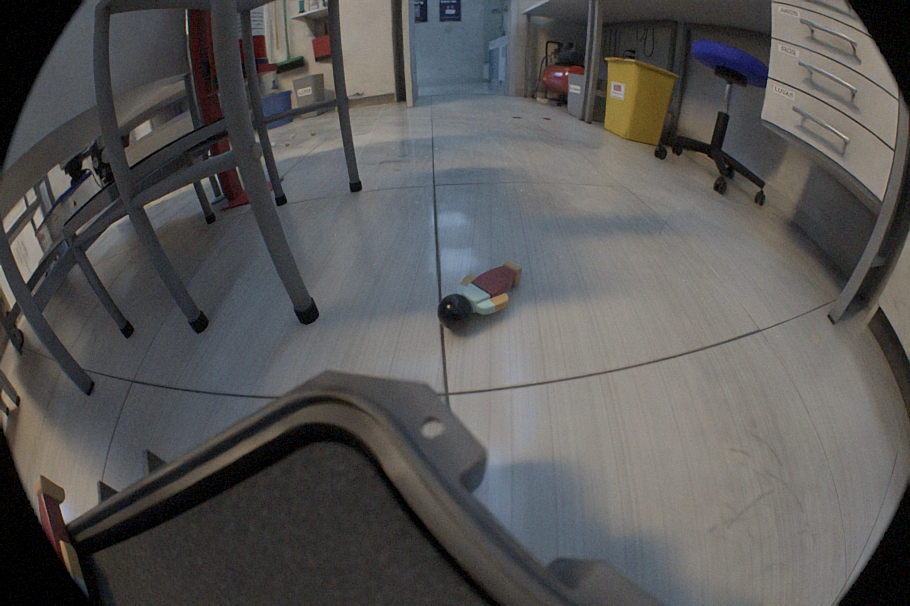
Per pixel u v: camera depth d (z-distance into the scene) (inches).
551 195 21.40
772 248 18.10
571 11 53.12
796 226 24.70
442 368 10.41
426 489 3.05
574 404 9.20
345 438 4.00
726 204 24.62
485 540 2.46
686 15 28.21
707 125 41.17
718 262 15.61
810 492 4.01
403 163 27.28
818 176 18.57
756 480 5.70
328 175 26.16
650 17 38.73
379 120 49.89
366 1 50.42
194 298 13.07
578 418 8.81
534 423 8.78
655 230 18.13
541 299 13.00
